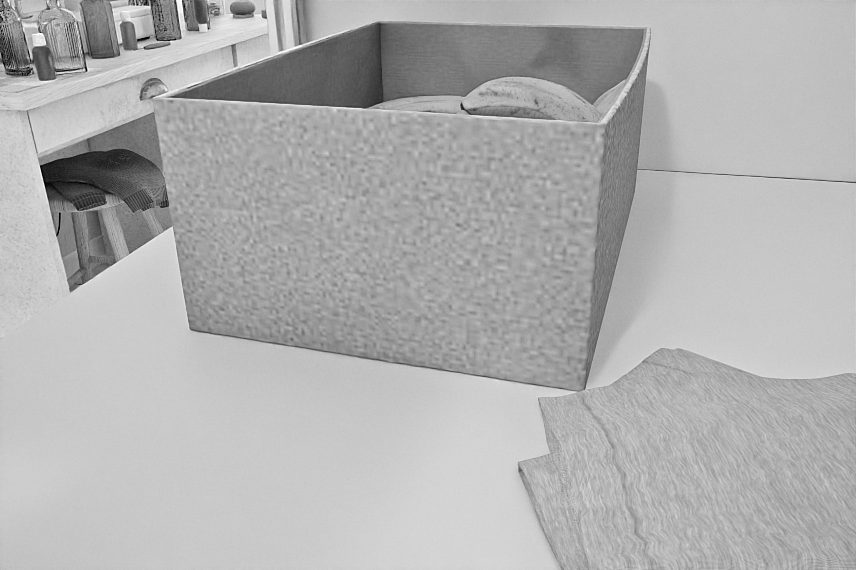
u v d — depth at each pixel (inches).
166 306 20.92
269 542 12.97
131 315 20.48
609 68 26.77
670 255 23.36
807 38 27.58
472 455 14.95
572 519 12.39
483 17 30.28
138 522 13.46
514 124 14.84
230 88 19.92
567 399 16.04
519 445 15.20
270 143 16.71
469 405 16.47
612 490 12.58
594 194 14.89
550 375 16.85
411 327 17.48
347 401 16.69
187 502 13.90
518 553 12.65
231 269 18.41
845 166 29.02
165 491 14.17
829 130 28.65
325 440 15.46
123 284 22.23
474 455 14.95
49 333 19.67
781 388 15.56
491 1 29.95
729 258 23.09
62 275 61.06
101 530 13.30
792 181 29.41
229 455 15.09
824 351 18.18
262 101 21.53
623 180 19.85
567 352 16.48
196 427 15.94
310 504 13.79
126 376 17.76
